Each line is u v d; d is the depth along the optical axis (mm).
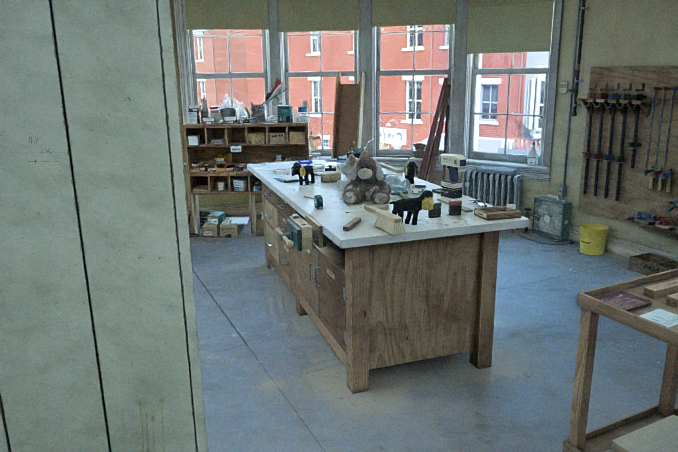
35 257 824
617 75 4817
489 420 2672
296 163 3702
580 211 5372
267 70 6389
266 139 5654
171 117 862
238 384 3021
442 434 2575
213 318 3847
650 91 4474
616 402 2797
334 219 2916
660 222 4451
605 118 4977
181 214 902
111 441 935
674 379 2370
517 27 5521
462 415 2715
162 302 920
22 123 780
